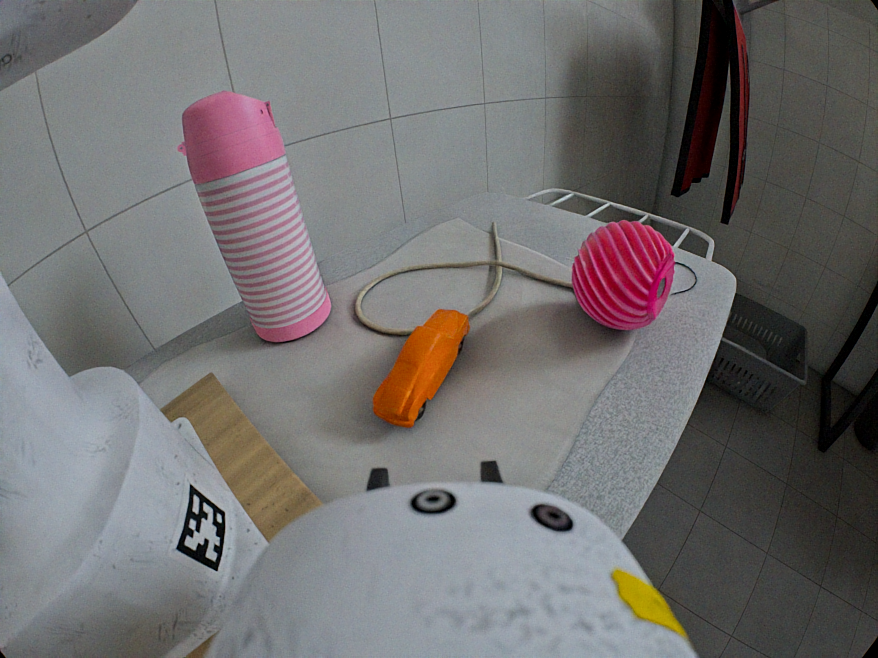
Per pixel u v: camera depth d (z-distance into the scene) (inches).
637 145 41.83
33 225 7.68
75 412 3.24
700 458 37.47
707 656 18.59
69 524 2.42
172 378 9.72
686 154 28.12
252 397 8.89
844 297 34.35
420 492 2.06
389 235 16.23
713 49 21.26
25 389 2.34
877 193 22.68
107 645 2.15
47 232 8.27
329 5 11.87
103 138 8.62
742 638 18.33
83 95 7.17
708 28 18.54
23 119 5.58
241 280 9.14
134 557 2.85
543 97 24.43
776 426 37.58
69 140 7.59
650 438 6.76
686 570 27.17
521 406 7.94
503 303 11.15
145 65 8.40
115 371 4.71
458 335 8.84
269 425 8.10
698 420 42.02
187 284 13.73
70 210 8.75
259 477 6.25
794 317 44.32
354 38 13.54
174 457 4.38
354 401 8.55
